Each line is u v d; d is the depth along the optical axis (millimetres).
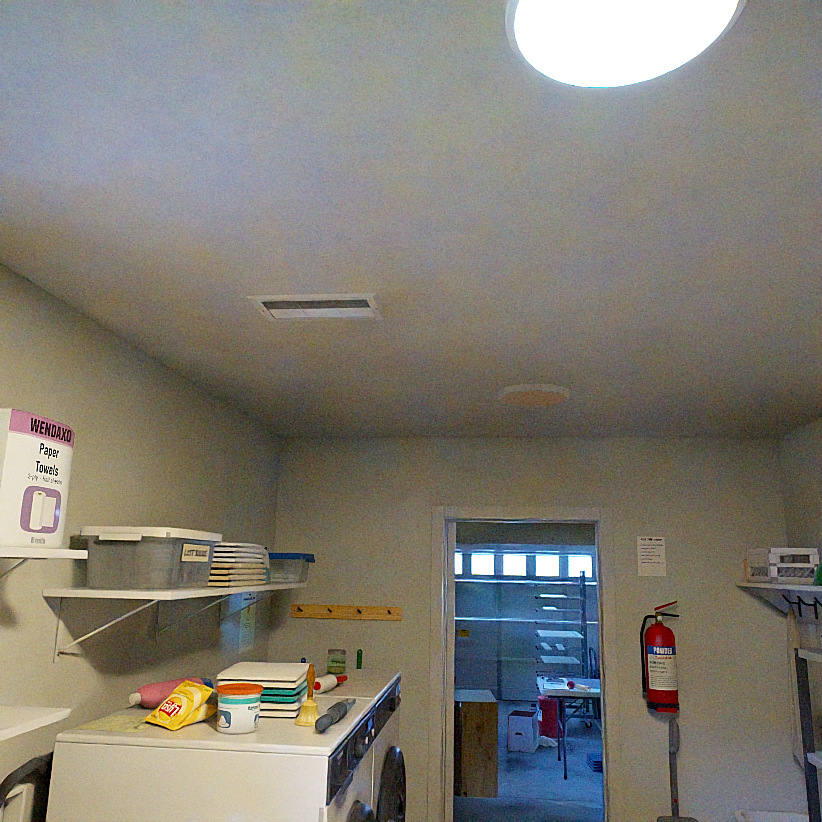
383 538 3906
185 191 1408
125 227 1566
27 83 1098
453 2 923
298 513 3988
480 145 1234
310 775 1753
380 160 1286
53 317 1980
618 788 3504
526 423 3576
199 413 2961
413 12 941
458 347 2367
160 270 1793
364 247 1639
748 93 1085
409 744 3668
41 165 1326
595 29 924
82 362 2119
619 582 3722
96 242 1643
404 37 986
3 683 1774
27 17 964
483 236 1571
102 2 935
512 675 9972
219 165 1313
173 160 1300
